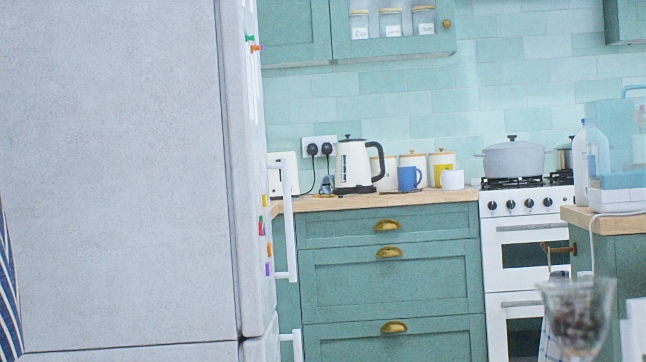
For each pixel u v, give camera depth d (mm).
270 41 5693
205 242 3357
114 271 3364
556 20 5982
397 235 5446
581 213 3579
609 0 5816
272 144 6023
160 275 3362
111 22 3347
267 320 3523
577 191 3850
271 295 3740
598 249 3446
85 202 3361
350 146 5697
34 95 3356
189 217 3356
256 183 3460
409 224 5452
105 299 3366
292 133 6020
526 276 5420
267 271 3583
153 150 3354
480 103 5999
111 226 3361
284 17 5689
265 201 3638
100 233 3362
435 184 5807
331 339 5471
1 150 3361
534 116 5996
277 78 6015
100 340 3369
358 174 5689
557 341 1619
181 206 3356
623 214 3353
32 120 3358
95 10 3347
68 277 3367
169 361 3367
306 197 5745
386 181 5883
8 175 3363
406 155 5885
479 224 5464
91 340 3370
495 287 5424
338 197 5453
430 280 5456
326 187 5905
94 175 3358
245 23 3449
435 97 6003
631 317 2018
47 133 3358
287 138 6021
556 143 5997
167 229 3358
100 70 3351
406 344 5465
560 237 5413
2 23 3353
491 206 5397
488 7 5987
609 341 3374
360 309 5458
